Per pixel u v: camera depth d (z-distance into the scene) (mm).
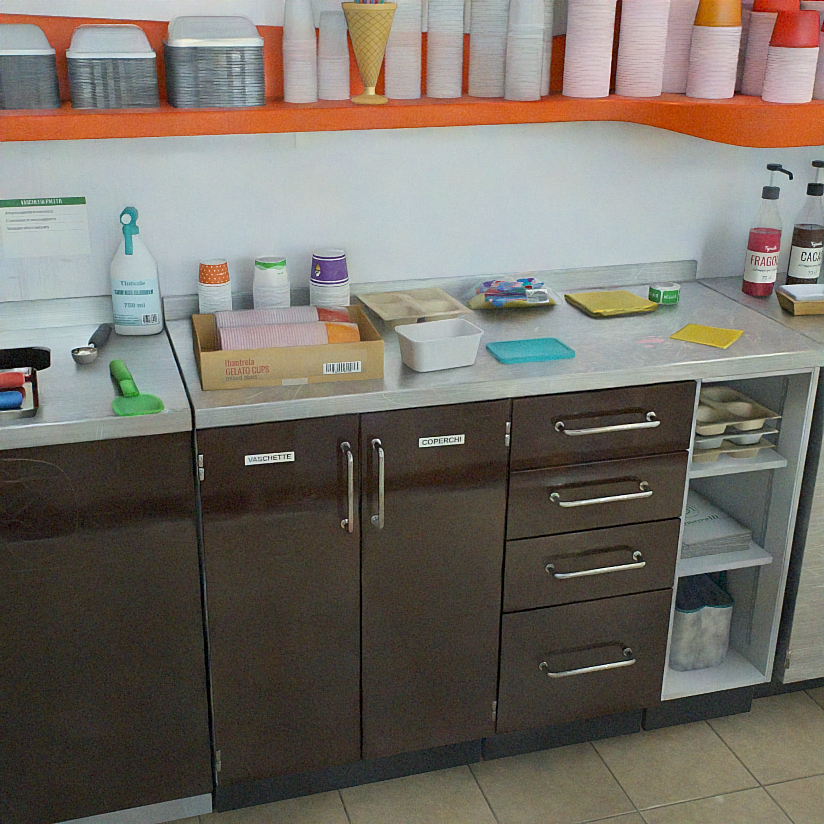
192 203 2400
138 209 2373
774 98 2314
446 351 2161
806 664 2639
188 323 2434
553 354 2243
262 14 2302
